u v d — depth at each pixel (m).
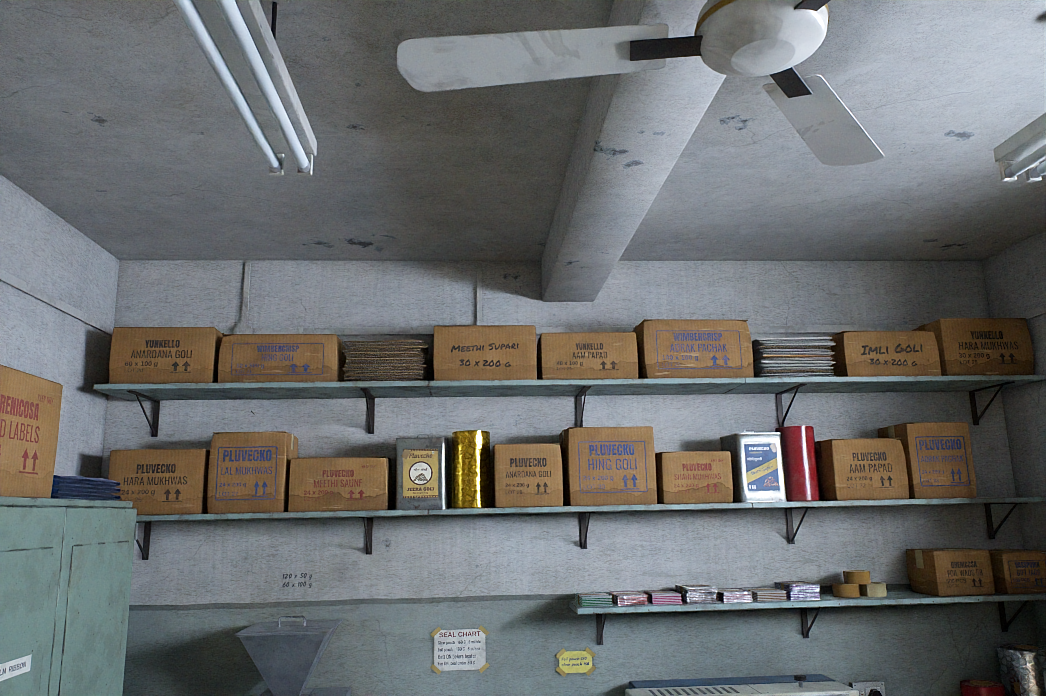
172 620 3.086
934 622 3.279
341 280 3.414
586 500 3.025
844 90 2.117
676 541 3.278
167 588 3.109
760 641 3.217
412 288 3.427
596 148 2.006
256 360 3.026
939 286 3.593
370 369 3.060
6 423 1.856
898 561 3.322
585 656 3.154
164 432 3.232
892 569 3.313
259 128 1.627
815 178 2.681
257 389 3.027
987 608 3.306
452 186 2.683
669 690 2.931
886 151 2.488
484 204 2.845
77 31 1.792
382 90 2.068
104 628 2.250
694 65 1.639
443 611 3.160
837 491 3.099
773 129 2.327
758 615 3.238
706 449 3.367
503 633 3.158
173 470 2.952
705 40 1.268
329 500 2.965
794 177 2.669
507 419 3.336
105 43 1.839
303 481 2.973
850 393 3.460
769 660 3.204
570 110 2.192
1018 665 3.080
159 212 2.854
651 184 2.233
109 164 2.462
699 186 2.727
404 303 3.411
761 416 3.412
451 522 3.233
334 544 3.185
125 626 2.394
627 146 1.997
